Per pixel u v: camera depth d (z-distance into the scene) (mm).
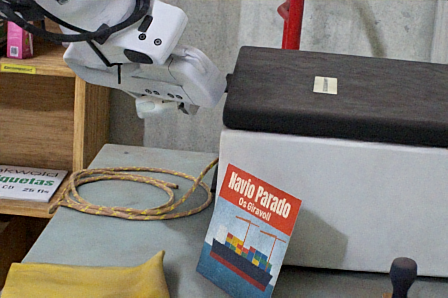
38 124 2083
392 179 869
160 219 1021
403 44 1991
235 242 844
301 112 858
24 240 2132
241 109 859
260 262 810
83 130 1780
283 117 858
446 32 1822
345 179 871
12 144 2101
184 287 848
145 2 882
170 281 859
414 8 1967
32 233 2164
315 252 895
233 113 859
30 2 735
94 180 1134
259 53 1160
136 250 927
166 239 964
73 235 952
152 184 1140
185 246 949
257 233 820
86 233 961
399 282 779
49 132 2087
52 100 2065
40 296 794
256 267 813
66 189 1133
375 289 874
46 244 921
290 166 871
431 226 880
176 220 1023
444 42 1836
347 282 887
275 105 870
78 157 1796
